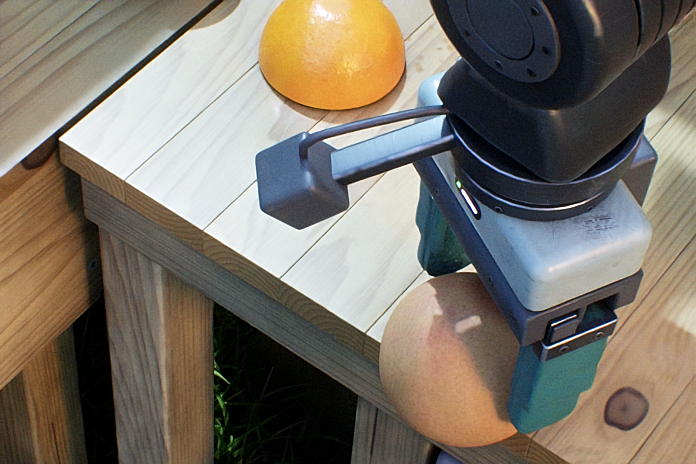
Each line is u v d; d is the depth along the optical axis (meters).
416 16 0.909
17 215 0.861
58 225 0.900
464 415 0.701
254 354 1.815
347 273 0.797
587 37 0.493
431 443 0.831
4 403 1.108
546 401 0.671
